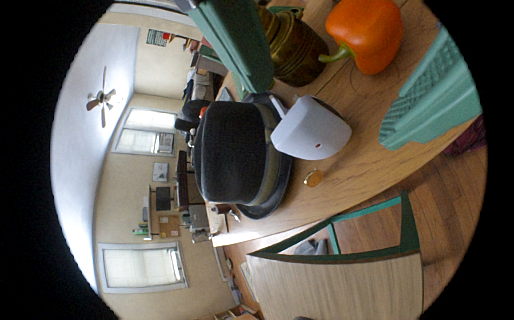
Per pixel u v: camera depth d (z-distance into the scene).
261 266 0.347
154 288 1.262
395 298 0.090
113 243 1.241
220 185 0.205
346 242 0.745
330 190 0.162
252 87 0.086
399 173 0.101
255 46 0.067
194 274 1.845
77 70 0.513
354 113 0.142
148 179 2.311
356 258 0.177
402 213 0.256
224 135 0.192
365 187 0.128
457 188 0.282
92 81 0.920
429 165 0.423
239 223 0.345
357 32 0.077
